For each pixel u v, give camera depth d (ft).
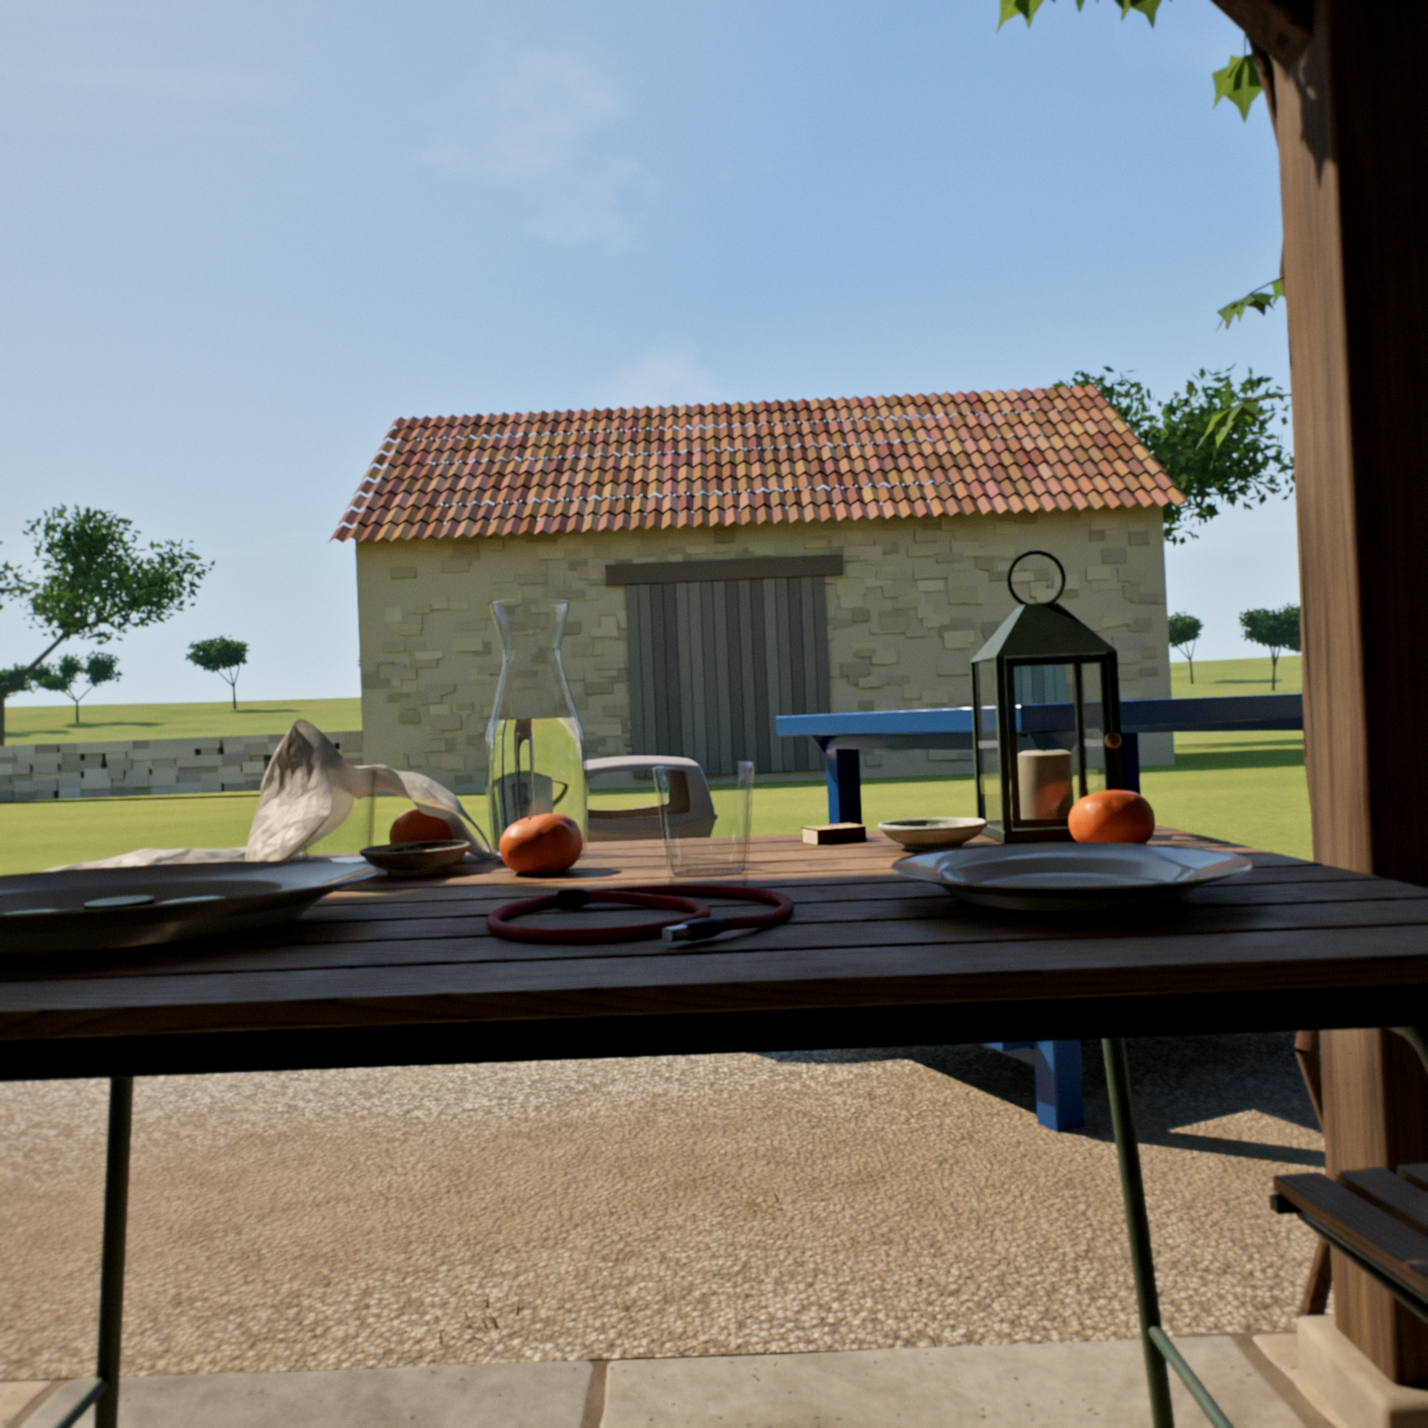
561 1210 6.665
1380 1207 2.892
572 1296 5.653
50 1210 6.992
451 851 3.280
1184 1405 4.564
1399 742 4.265
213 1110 8.769
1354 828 4.346
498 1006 1.786
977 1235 6.127
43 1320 5.642
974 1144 7.420
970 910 2.333
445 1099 8.789
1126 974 1.774
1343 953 1.802
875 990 1.779
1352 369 4.286
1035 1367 4.873
